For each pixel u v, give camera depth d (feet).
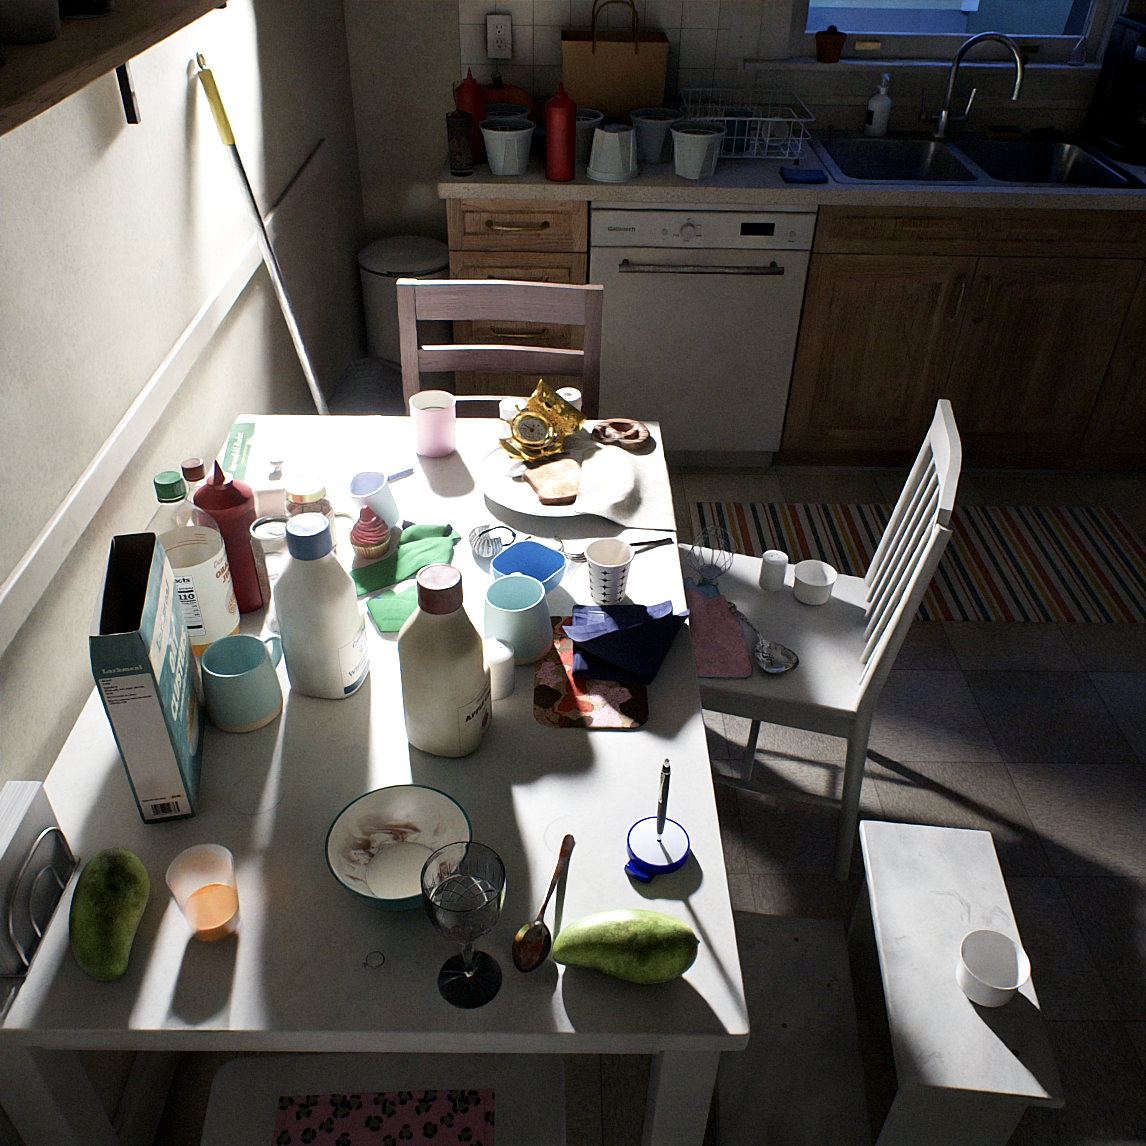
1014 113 10.476
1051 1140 5.461
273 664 4.391
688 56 10.208
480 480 5.905
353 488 5.513
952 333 9.837
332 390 9.678
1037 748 7.749
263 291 7.377
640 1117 5.522
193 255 5.957
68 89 3.094
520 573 4.876
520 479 6.020
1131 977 6.236
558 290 6.751
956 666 8.476
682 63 10.245
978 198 8.968
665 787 3.705
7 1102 3.711
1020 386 10.169
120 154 4.952
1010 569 9.541
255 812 4.037
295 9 8.166
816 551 9.720
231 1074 4.177
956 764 7.606
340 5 9.819
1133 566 9.612
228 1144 3.960
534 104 10.417
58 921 3.633
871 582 6.833
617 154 8.886
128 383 5.076
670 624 4.771
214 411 6.355
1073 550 9.804
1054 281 9.540
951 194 8.947
